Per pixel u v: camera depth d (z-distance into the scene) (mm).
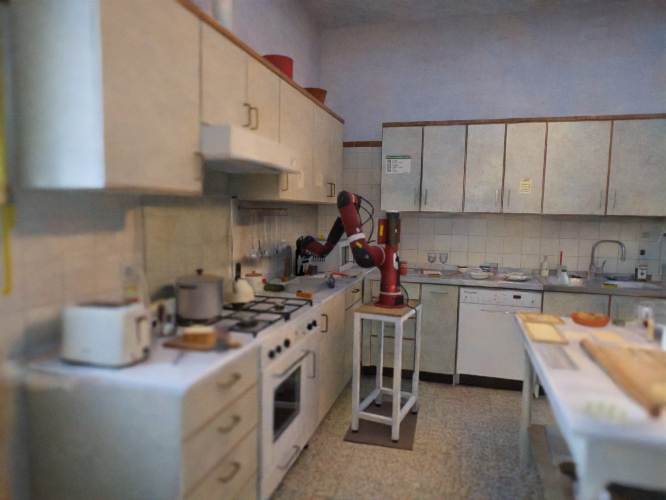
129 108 1443
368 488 2276
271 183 2639
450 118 4010
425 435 2830
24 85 1399
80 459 1463
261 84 2346
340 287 3102
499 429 2929
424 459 2554
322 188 3422
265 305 2588
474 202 3692
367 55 4163
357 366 2784
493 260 4011
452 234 4088
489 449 2677
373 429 2883
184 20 1697
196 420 1427
